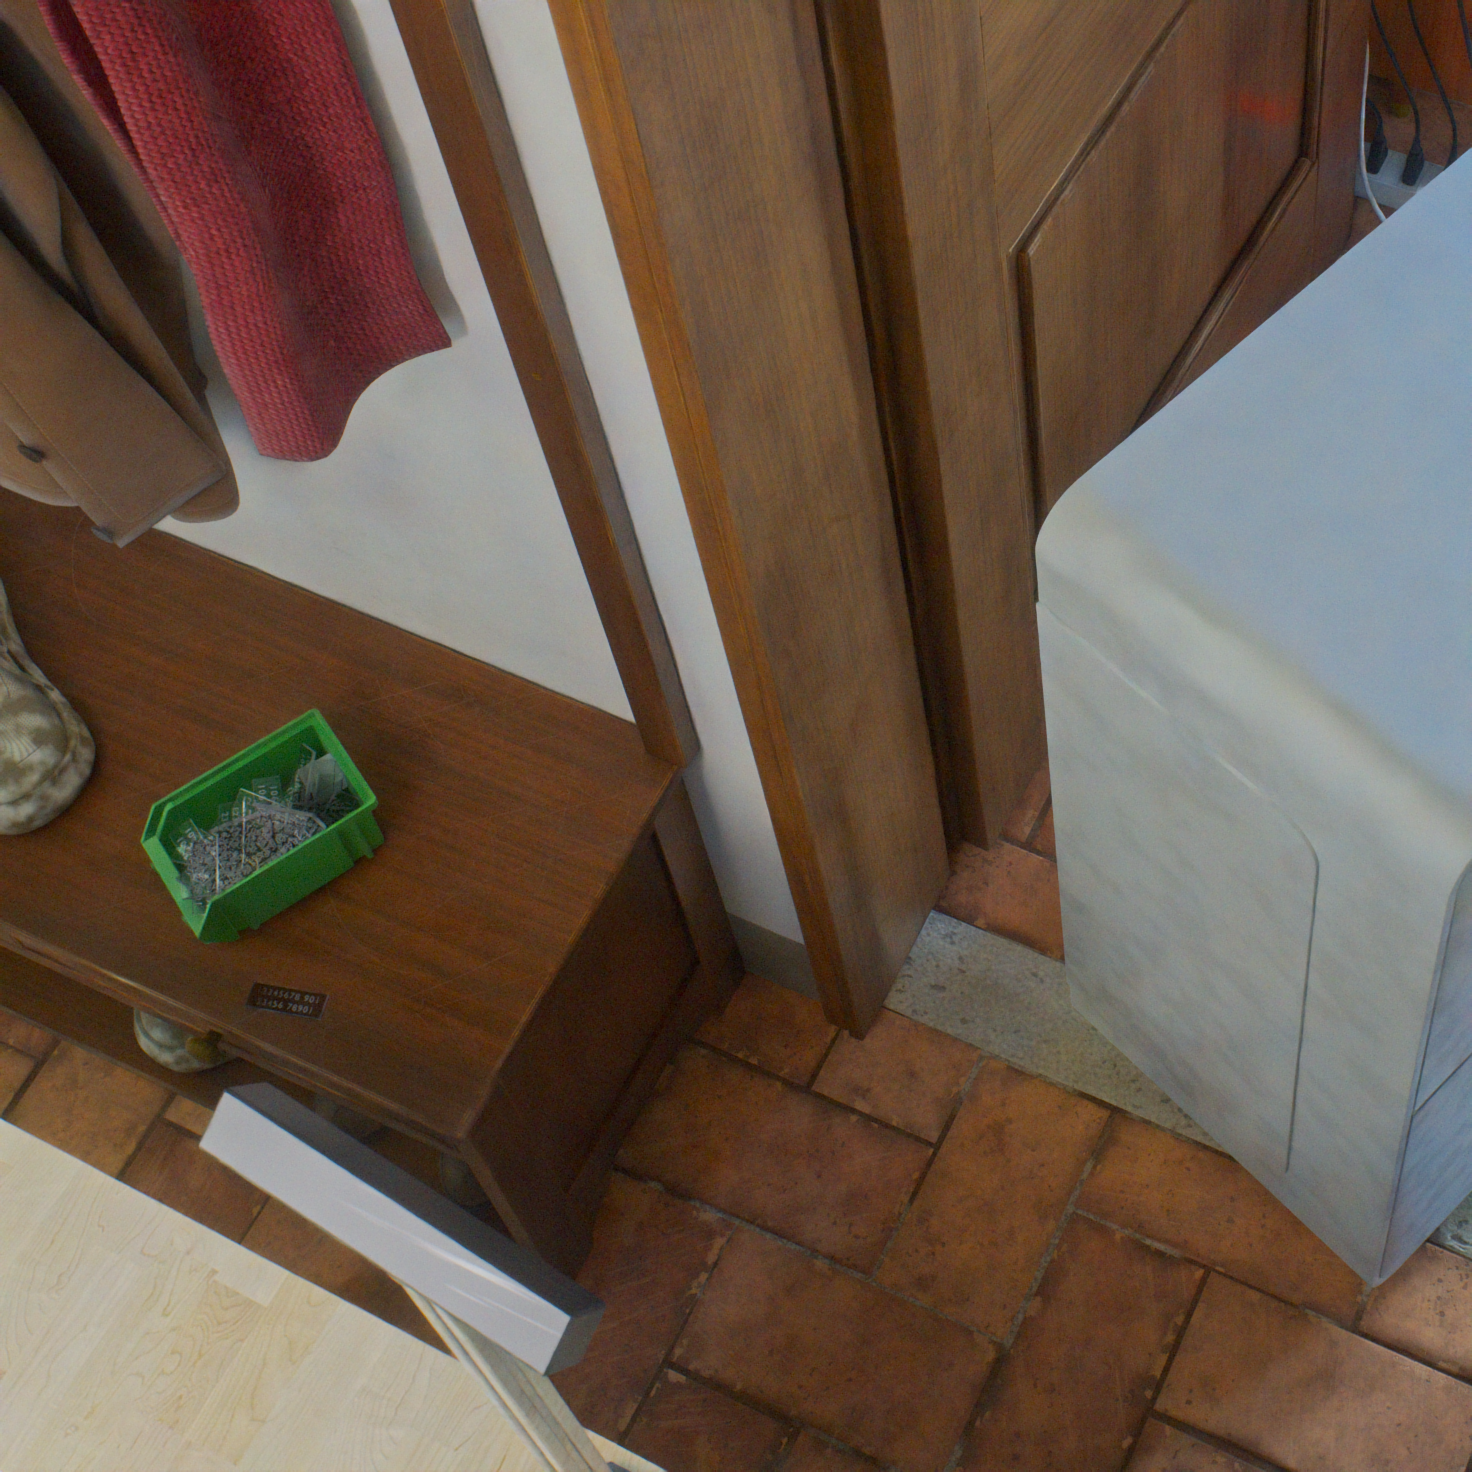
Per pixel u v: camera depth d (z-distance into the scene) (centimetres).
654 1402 233.9
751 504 179.7
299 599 226.3
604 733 218.0
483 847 212.6
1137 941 219.5
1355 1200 220.3
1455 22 290.3
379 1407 148.4
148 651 223.9
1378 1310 236.3
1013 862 262.0
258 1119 101.8
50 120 171.6
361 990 206.0
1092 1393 233.1
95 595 227.2
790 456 183.5
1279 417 183.8
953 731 243.5
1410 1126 202.4
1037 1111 247.7
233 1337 150.9
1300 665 172.8
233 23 149.4
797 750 205.7
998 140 191.8
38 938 209.4
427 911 209.6
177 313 191.0
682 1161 246.1
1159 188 233.8
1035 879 260.9
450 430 190.5
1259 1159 232.2
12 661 217.3
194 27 147.3
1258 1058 214.8
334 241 164.4
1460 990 186.1
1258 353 187.0
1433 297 189.2
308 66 153.1
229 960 207.8
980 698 239.6
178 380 185.9
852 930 236.2
